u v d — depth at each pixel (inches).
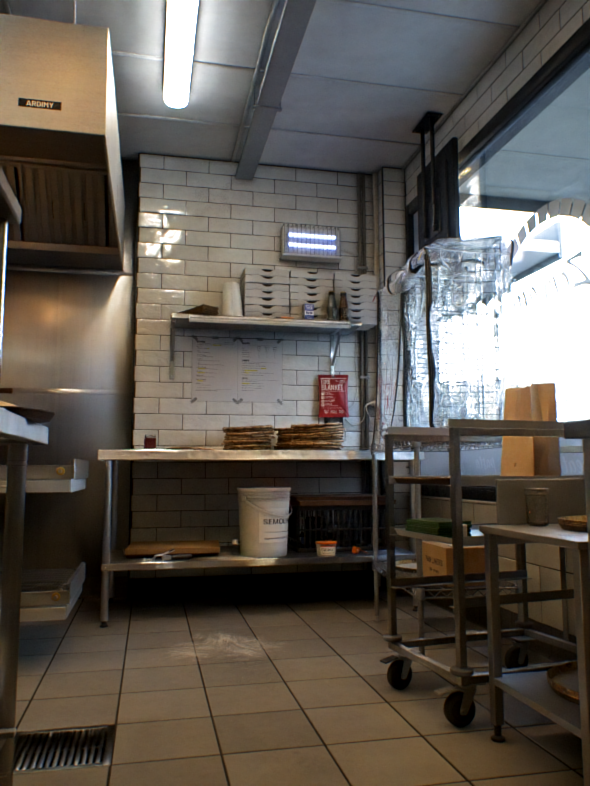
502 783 66.77
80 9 121.61
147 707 88.60
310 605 155.05
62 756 73.52
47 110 103.58
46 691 95.21
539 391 95.16
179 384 171.52
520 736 78.52
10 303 169.49
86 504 167.79
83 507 167.55
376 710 87.19
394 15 123.61
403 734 79.31
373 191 188.38
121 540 168.57
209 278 176.39
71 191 156.47
